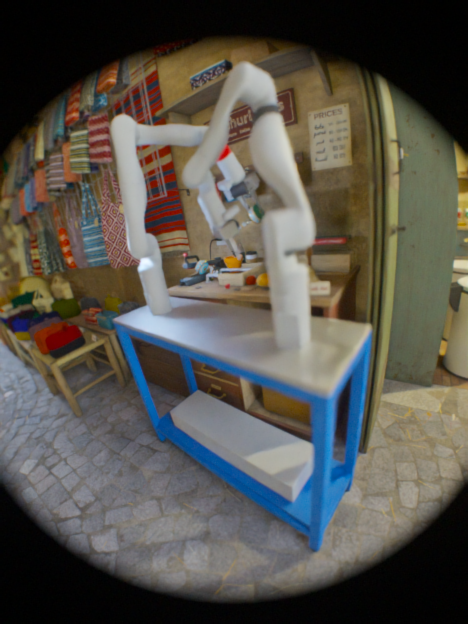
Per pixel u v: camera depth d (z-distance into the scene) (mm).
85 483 1150
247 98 573
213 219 854
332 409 503
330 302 820
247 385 1342
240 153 1311
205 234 1684
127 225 901
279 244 530
